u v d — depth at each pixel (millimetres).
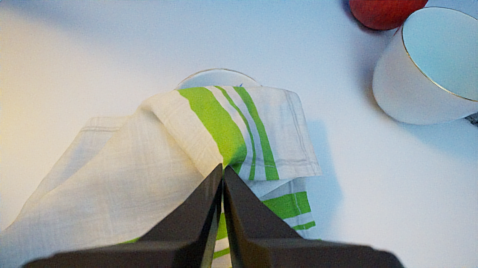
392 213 184
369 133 209
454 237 182
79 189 149
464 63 201
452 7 293
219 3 251
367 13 238
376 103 223
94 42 214
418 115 181
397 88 178
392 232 178
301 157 164
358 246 51
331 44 246
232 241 95
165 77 208
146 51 217
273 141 155
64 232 145
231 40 233
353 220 178
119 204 152
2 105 183
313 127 205
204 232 78
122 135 159
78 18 223
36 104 186
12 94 187
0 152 169
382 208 184
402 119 197
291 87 219
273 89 178
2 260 135
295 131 172
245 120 142
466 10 294
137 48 217
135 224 154
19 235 137
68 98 191
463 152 212
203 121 137
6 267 134
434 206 190
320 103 216
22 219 140
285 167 149
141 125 160
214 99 147
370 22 244
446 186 198
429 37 205
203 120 138
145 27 228
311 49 240
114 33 221
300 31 248
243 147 126
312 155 172
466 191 198
